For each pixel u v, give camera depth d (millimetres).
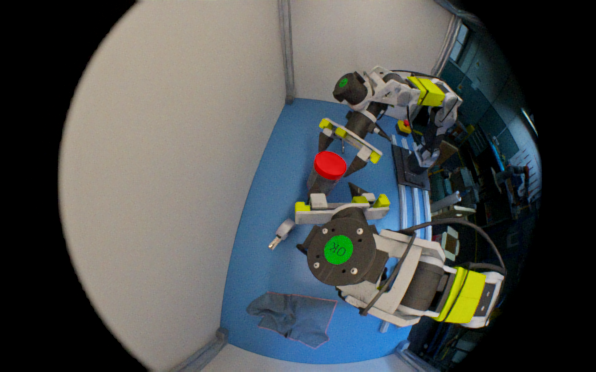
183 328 109
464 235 980
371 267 74
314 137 582
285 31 349
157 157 127
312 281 353
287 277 360
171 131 143
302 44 422
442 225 1120
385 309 67
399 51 314
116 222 57
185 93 143
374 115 249
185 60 109
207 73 168
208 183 263
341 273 80
